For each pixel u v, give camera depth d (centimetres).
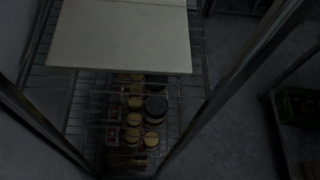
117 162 142.0
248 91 228.5
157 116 64.1
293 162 175.0
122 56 46.3
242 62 28.9
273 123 214.2
